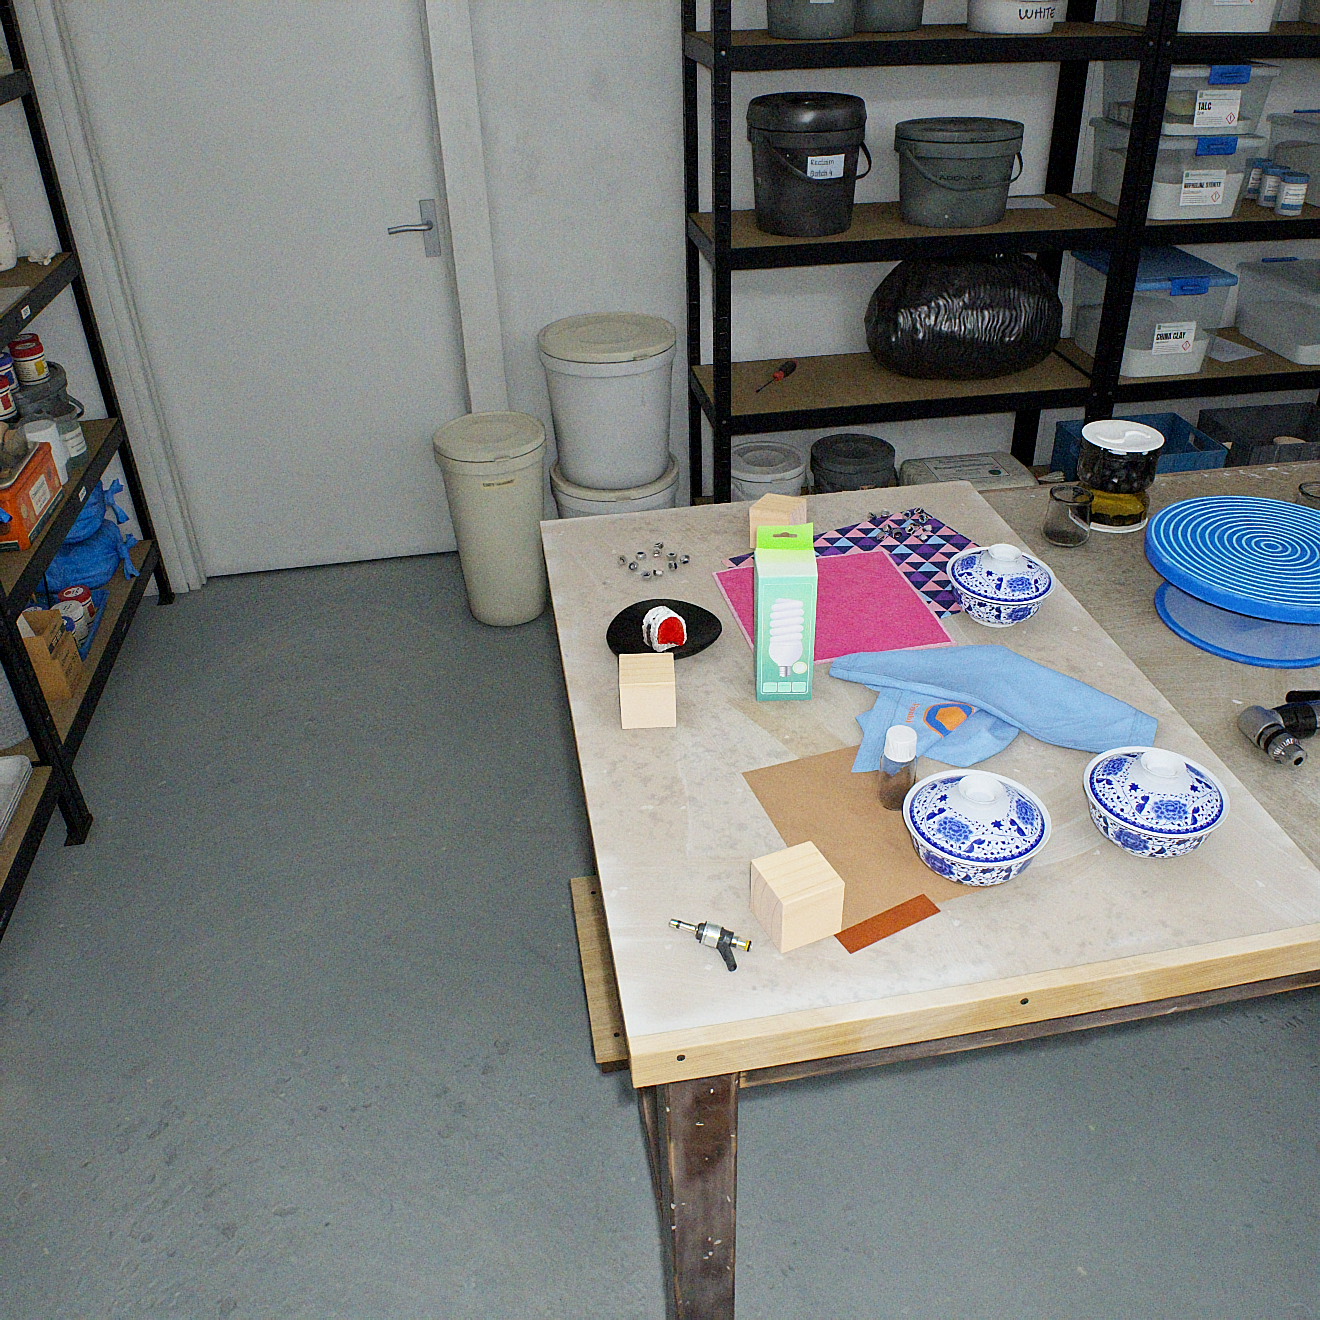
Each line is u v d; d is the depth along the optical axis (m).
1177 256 3.195
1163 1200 1.762
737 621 1.464
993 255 3.088
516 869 2.432
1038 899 1.050
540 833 2.525
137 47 2.743
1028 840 1.026
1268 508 1.512
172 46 2.756
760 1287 1.673
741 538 1.656
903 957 0.997
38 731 2.359
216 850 2.500
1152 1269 1.670
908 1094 1.945
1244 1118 1.877
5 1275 1.696
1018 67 3.057
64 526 2.629
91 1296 1.670
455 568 3.541
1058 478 3.464
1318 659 1.381
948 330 3.026
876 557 1.589
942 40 2.576
